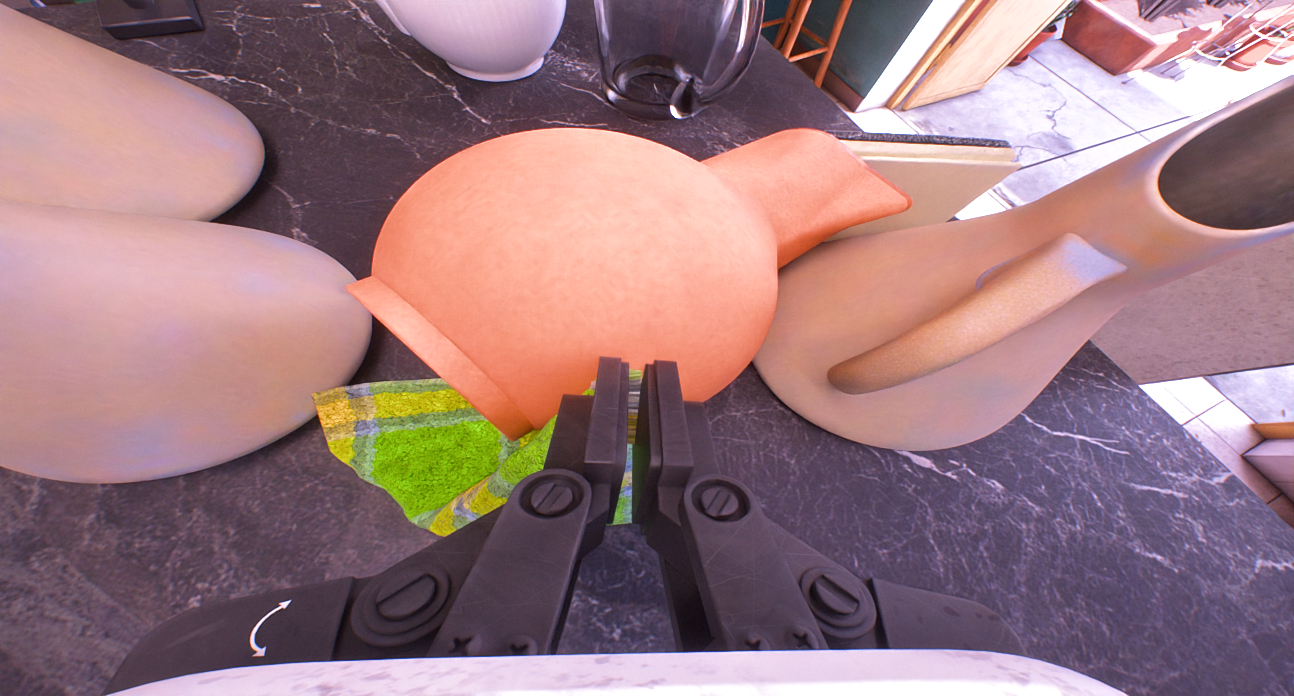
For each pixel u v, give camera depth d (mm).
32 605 185
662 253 114
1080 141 1782
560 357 116
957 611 62
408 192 132
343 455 215
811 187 200
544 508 63
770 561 58
